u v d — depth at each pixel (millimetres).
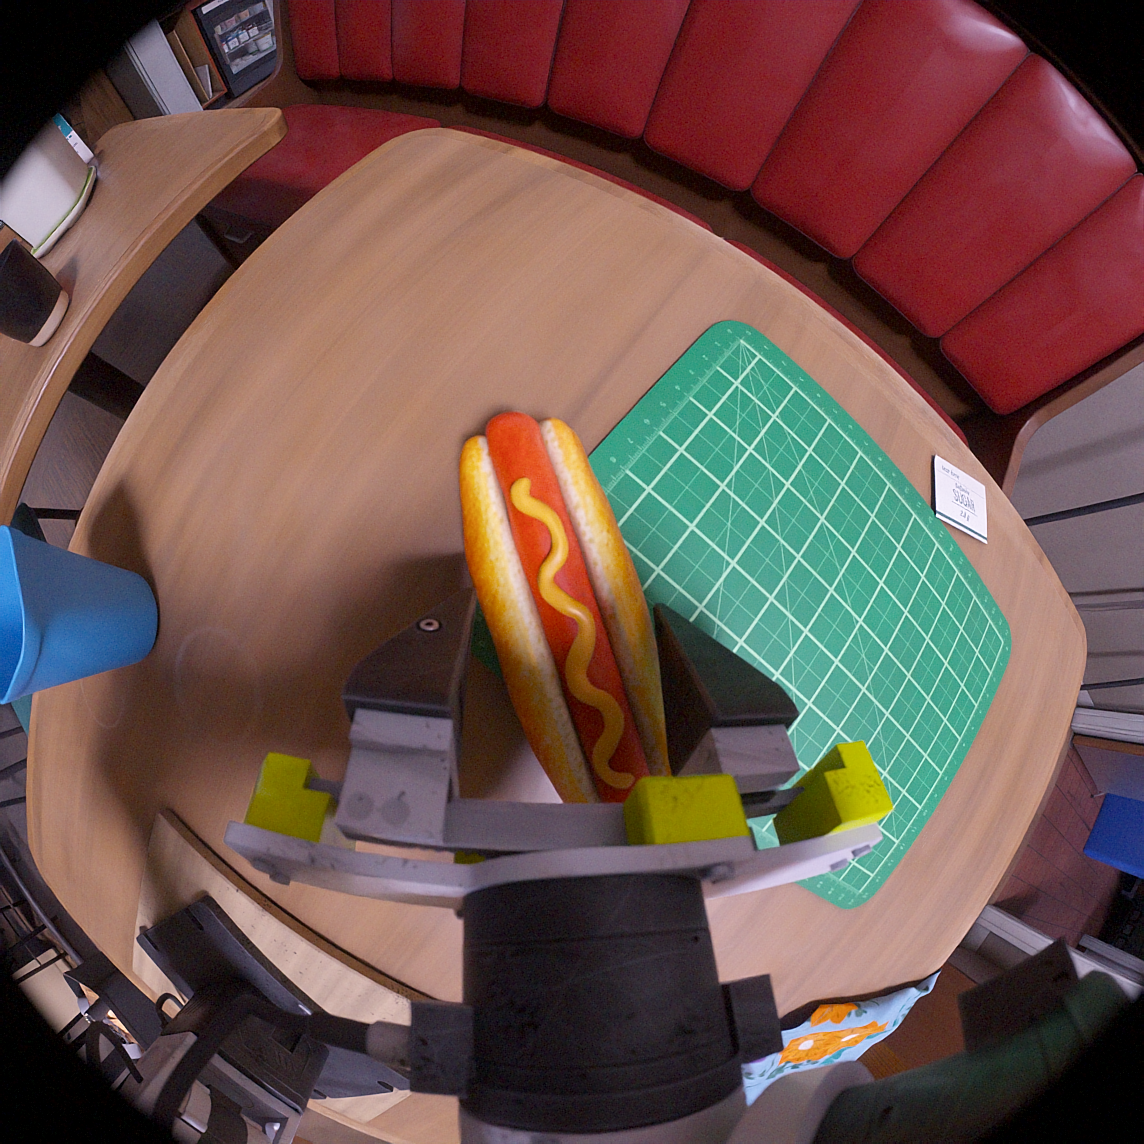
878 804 89
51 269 161
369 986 153
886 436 218
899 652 204
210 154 191
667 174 577
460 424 194
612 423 201
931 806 200
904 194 355
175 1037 68
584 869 68
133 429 173
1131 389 330
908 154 293
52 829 134
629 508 195
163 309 882
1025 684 220
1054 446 594
